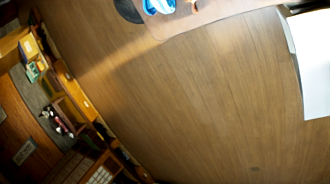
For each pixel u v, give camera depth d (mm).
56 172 3235
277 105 1196
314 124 1047
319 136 1059
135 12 845
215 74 1362
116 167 3127
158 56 1550
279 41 915
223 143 1814
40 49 2235
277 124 1293
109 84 2249
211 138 1865
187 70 1484
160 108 1995
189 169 2601
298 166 1390
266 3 319
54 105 2412
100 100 2679
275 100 1183
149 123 2317
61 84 2501
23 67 3246
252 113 1384
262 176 1817
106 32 1686
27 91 3321
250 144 1609
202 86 1505
